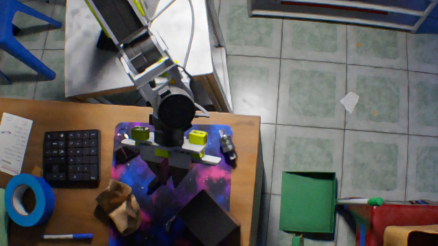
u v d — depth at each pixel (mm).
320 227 1723
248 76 1871
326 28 1882
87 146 921
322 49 1866
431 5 1529
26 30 2029
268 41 1893
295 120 1818
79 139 927
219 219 810
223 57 1752
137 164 920
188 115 672
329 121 1805
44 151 947
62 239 904
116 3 659
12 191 884
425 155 1738
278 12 1862
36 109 969
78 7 1075
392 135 1769
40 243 907
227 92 1723
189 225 812
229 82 1763
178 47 1025
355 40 1861
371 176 1745
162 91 658
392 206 1290
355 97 1812
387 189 1728
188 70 1012
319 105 1821
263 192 1774
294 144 1800
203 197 820
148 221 895
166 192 903
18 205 901
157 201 901
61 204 920
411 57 1824
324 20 1890
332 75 1840
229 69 1885
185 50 1022
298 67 1860
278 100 1841
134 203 888
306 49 1872
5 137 964
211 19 1501
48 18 1879
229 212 881
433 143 1744
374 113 1793
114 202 899
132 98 1900
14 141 959
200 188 899
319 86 1836
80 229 905
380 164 1751
